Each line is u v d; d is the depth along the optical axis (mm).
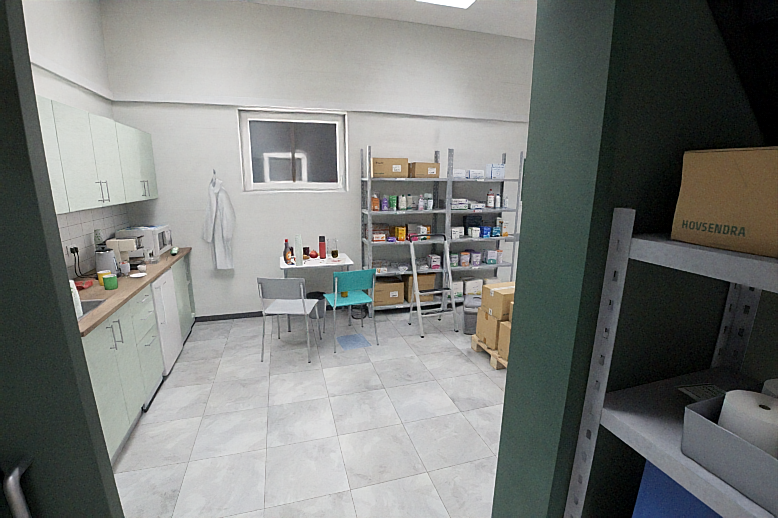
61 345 525
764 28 484
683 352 665
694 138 553
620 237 521
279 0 3577
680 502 499
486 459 2134
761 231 379
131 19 3354
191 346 3563
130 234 3335
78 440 562
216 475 1993
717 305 664
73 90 2791
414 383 2953
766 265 356
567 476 648
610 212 536
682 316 640
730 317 673
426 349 3551
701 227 437
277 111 4045
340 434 2347
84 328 1776
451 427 2420
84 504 587
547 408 638
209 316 4192
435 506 1817
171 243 3735
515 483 745
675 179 560
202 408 2591
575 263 558
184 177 3803
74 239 2716
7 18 424
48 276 501
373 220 4507
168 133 3668
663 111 523
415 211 4217
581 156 532
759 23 470
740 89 560
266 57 3767
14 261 485
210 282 4120
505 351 3040
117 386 2090
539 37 597
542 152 612
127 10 3328
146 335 2592
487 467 2072
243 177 4098
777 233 365
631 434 522
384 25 4026
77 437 561
